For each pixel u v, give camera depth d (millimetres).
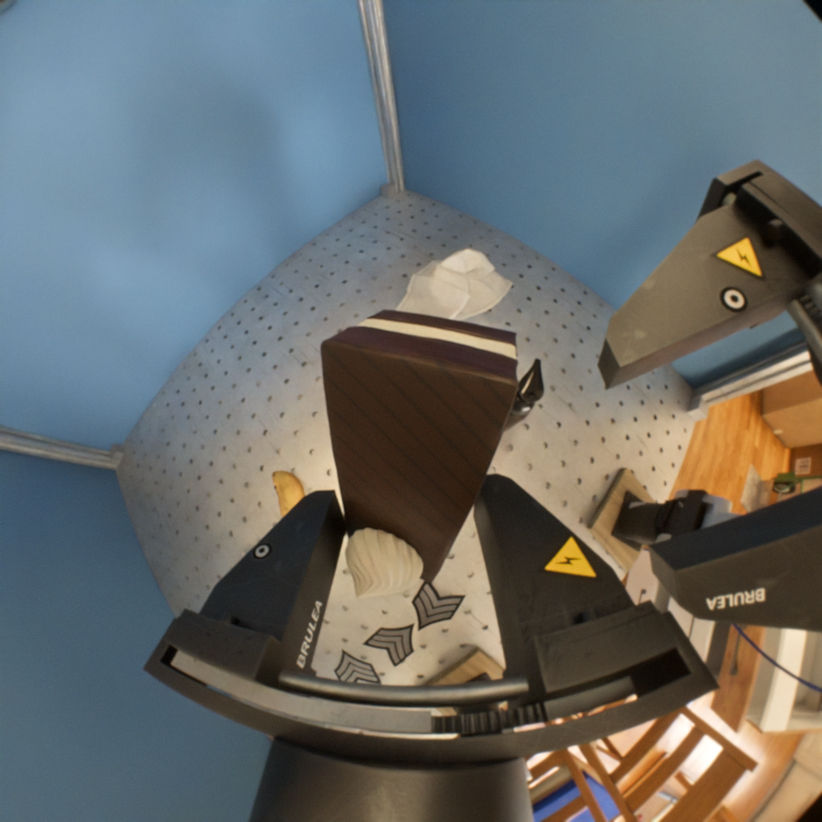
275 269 648
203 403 558
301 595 68
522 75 199
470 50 205
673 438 329
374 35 234
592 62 118
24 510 240
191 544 460
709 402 287
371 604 374
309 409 499
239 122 294
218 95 229
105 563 352
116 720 139
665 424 342
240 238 508
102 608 273
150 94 162
